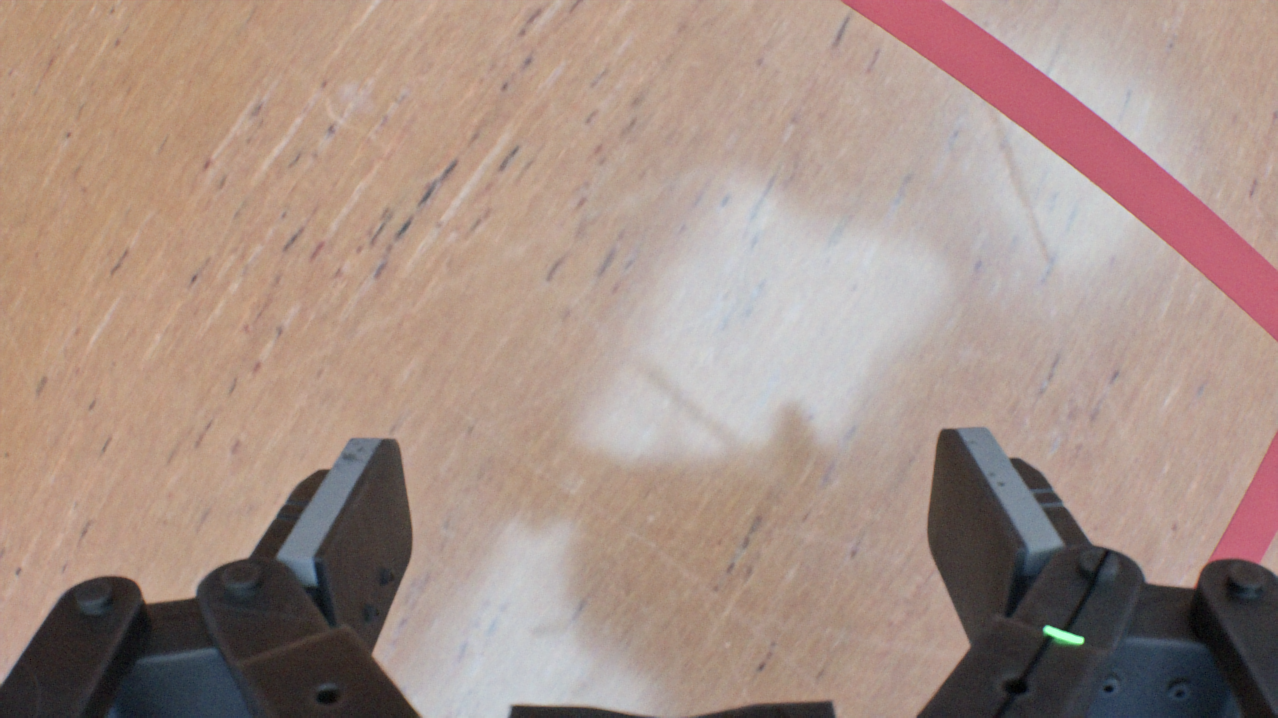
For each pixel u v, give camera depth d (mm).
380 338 250
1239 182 240
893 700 238
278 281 252
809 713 84
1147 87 243
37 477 254
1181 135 242
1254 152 240
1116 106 243
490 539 246
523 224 250
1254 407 237
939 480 140
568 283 248
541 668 243
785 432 244
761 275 246
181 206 255
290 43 256
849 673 239
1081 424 239
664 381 246
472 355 249
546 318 248
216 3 258
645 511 244
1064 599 94
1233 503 236
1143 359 239
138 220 256
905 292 244
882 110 246
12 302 257
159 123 257
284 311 252
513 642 244
